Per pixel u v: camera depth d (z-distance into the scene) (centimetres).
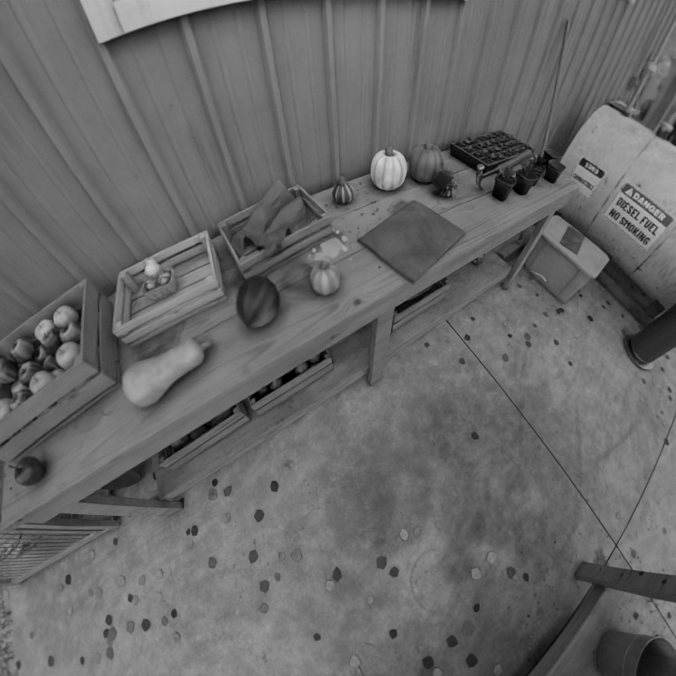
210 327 73.3
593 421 139.6
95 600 93.4
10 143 39.6
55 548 98.2
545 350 165.5
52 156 48.2
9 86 33.0
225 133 74.0
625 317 179.7
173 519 117.6
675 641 74.8
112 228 70.8
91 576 98.8
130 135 58.3
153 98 55.7
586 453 130.5
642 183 134.2
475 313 181.1
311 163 99.4
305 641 94.3
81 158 53.5
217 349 69.7
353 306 76.4
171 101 59.2
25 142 41.8
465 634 93.6
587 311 181.9
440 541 114.5
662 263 138.3
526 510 118.8
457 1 76.5
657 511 109.3
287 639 94.4
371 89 89.5
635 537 104.8
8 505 45.1
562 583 99.9
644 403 142.8
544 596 98.2
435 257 84.8
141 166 65.4
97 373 56.9
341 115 91.4
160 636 90.1
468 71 103.4
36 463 47.9
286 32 62.2
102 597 94.8
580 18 104.9
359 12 67.2
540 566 105.0
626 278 202.9
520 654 87.0
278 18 58.7
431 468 131.8
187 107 62.5
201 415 68.2
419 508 122.4
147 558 107.1
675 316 125.5
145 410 60.6
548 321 177.6
